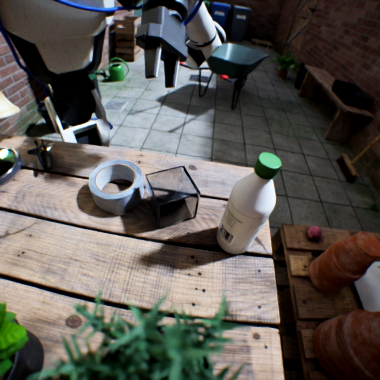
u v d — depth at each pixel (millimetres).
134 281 340
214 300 333
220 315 131
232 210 321
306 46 3646
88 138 709
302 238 1056
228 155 1919
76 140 687
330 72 2809
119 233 402
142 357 129
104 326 127
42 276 321
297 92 3289
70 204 427
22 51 440
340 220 1536
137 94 2579
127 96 2522
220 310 131
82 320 287
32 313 281
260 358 277
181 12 363
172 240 401
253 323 321
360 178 1929
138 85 2773
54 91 564
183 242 401
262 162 265
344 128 2203
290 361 804
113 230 400
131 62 3435
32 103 1882
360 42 2204
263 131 2278
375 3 2027
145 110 2320
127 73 2859
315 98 3211
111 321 135
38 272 324
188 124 2204
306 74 2926
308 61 3535
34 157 509
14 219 384
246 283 357
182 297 331
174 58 394
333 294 862
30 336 228
